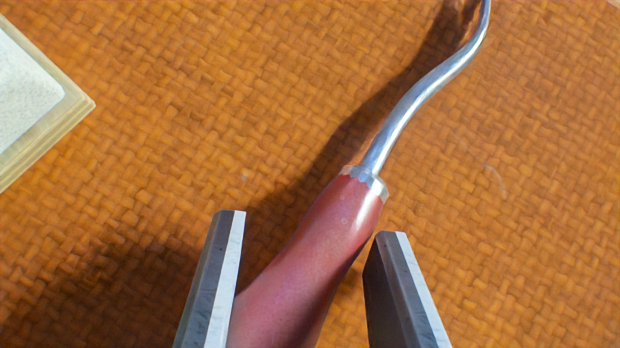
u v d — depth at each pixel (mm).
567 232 156
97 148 144
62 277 138
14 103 116
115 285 140
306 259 123
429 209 152
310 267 122
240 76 151
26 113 123
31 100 121
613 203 159
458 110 157
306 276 121
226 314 90
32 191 140
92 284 139
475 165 156
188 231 144
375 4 159
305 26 155
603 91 164
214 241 111
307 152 150
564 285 154
